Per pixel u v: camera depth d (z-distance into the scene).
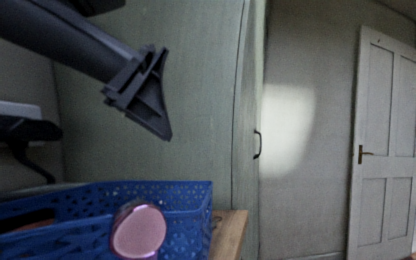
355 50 1.825
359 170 1.703
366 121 1.716
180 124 0.500
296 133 1.649
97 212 0.285
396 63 1.811
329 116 1.763
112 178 0.419
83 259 0.185
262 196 1.564
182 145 0.507
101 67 0.181
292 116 1.624
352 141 1.879
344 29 1.762
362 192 1.751
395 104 1.837
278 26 1.515
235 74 0.562
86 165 0.398
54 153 0.378
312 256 1.778
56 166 0.381
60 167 0.385
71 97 0.383
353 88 1.844
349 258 1.725
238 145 0.589
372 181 1.792
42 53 0.167
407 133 1.952
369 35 1.653
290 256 1.697
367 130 1.727
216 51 0.530
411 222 2.062
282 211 1.643
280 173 1.615
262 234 1.581
